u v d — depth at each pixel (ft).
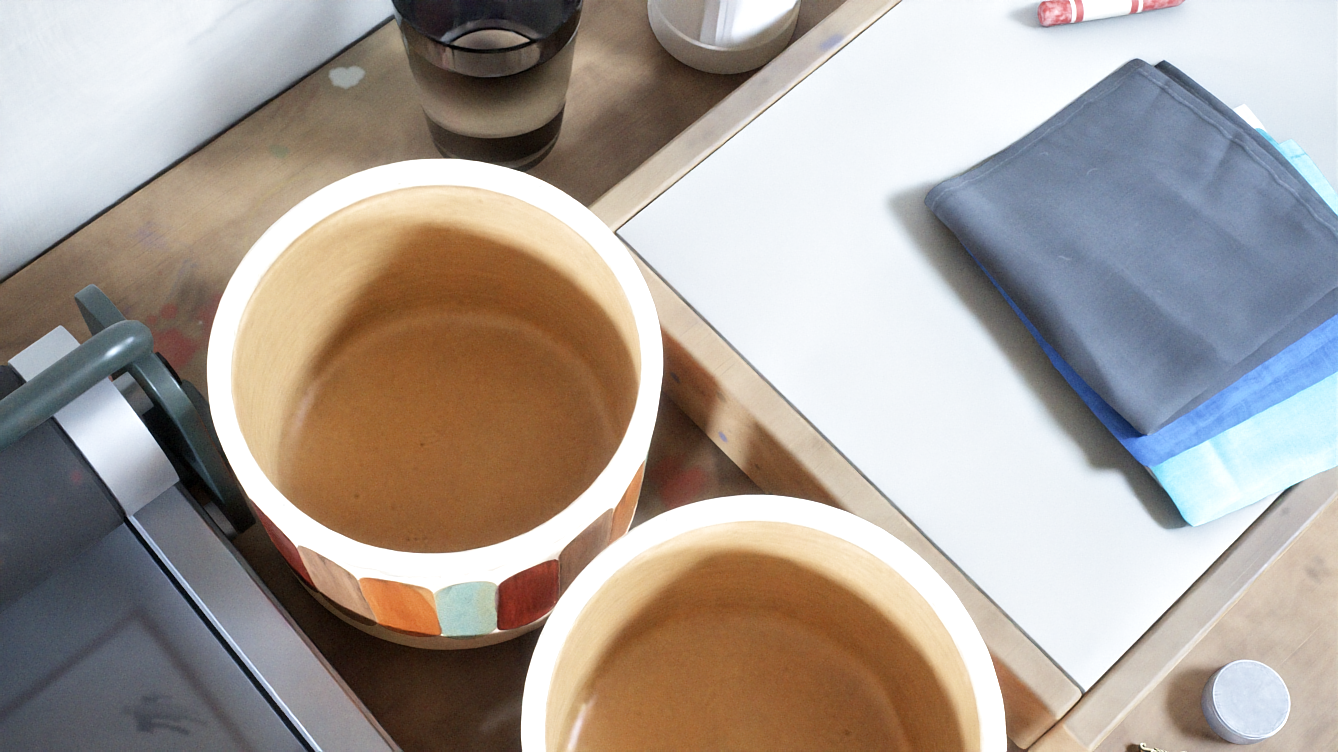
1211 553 2.360
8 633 2.335
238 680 2.327
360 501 2.475
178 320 2.630
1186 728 2.473
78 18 2.351
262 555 2.501
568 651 2.130
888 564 2.118
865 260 2.500
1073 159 2.545
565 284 2.415
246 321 2.225
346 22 2.799
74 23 2.353
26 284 2.640
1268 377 2.416
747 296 2.469
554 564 2.180
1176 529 2.371
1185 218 2.487
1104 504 2.379
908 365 2.442
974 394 2.430
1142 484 2.393
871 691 2.405
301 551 2.150
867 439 2.397
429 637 2.342
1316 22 2.692
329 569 2.148
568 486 2.499
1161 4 2.661
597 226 2.245
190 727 2.301
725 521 2.126
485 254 2.442
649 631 2.413
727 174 2.541
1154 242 2.470
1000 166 2.549
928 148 2.574
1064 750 2.308
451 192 2.305
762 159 2.553
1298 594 2.556
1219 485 2.369
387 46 2.827
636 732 2.373
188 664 2.332
